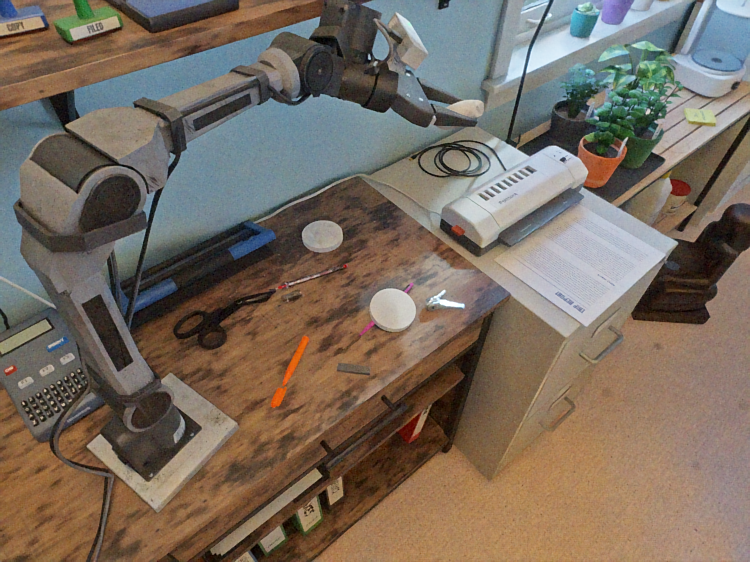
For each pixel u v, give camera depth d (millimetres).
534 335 941
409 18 993
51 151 422
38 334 780
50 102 677
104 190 411
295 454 713
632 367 1680
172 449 688
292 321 861
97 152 426
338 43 572
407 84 672
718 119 1543
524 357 1000
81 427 729
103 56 499
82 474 685
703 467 1462
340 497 1245
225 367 799
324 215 1042
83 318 475
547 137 1458
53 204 409
